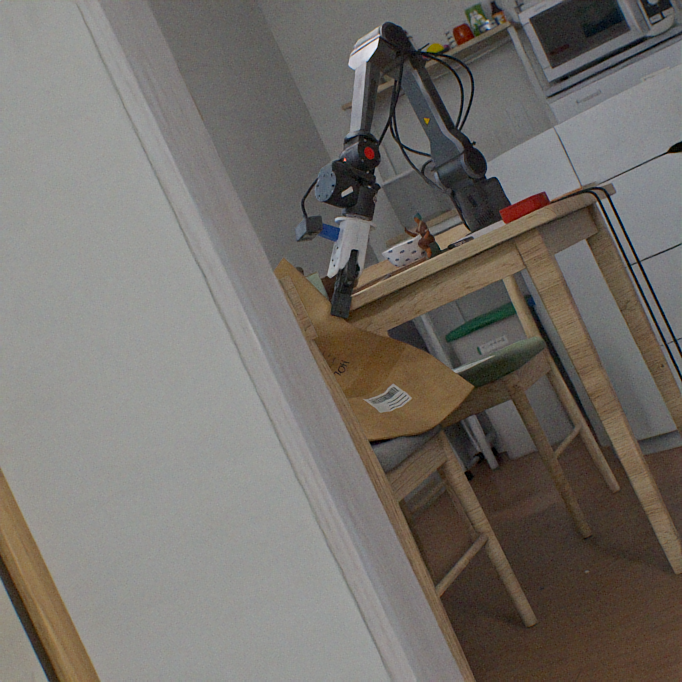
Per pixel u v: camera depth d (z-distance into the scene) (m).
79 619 1.628
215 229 1.530
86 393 1.585
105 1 1.520
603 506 3.803
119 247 1.549
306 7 5.721
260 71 5.492
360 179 2.845
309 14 5.722
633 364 4.141
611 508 3.732
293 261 5.031
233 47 5.350
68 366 1.587
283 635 1.558
